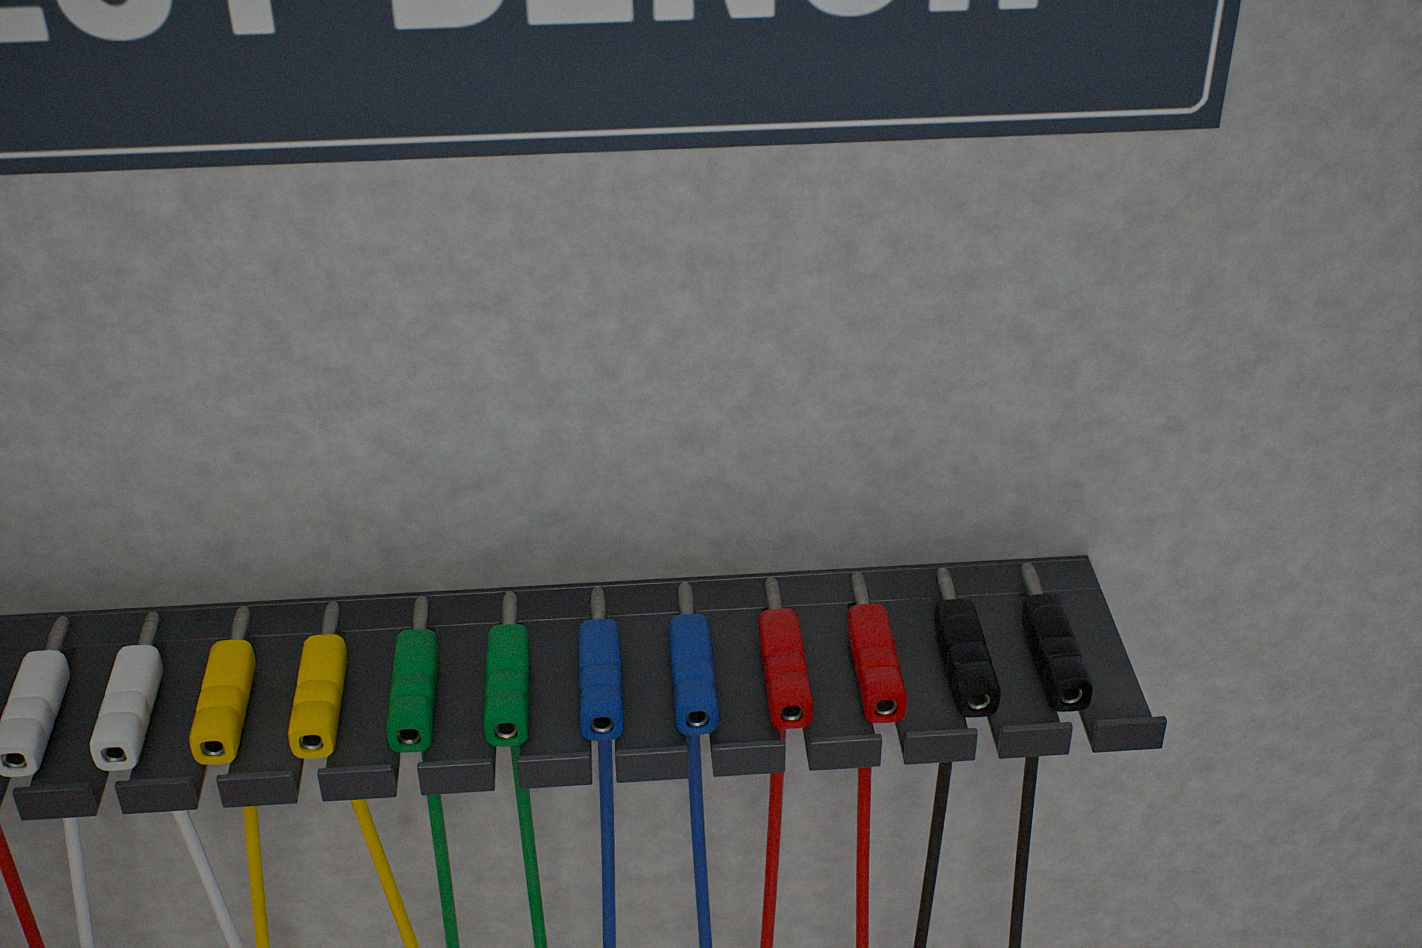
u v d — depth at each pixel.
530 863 0.455
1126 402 0.430
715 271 0.399
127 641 0.429
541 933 0.471
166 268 0.387
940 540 0.451
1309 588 0.471
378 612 0.438
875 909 0.532
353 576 0.441
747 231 0.394
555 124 0.374
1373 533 0.462
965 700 0.403
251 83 0.363
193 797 0.384
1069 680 0.403
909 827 0.512
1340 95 0.387
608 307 0.402
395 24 0.359
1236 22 0.374
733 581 0.448
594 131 0.376
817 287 0.404
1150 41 0.375
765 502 0.439
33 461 0.413
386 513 0.431
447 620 0.436
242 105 0.366
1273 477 0.448
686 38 0.366
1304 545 0.462
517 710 0.395
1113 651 0.426
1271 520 0.456
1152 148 0.390
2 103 0.361
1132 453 0.440
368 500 0.428
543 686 0.416
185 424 0.411
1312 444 0.443
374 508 0.429
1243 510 0.453
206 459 0.417
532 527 0.437
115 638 0.430
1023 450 0.436
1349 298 0.418
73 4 0.351
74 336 0.395
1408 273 0.415
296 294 0.393
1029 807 0.459
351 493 0.426
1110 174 0.393
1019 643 0.428
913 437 0.431
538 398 0.415
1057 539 0.454
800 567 0.452
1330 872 0.540
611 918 0.470
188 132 0.368
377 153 0.375
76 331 0.394
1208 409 0.434
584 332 0.405
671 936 0.531
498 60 0.365
